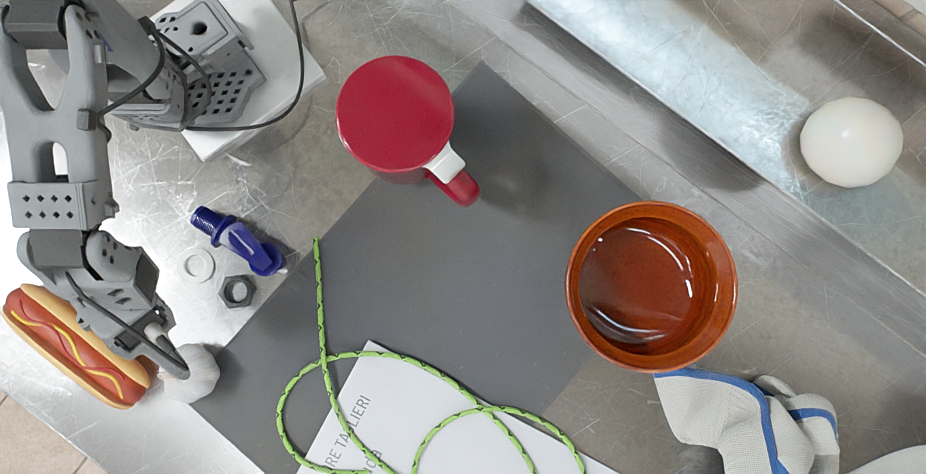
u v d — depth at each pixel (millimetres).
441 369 676
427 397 669
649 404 679
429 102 556
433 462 667
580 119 692
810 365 682
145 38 509
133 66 512
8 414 1542
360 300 679
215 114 657
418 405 669
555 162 687
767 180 571
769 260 686
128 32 490
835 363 682
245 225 618
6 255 682
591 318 666
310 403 674
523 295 680
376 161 554
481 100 689
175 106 581
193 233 684
